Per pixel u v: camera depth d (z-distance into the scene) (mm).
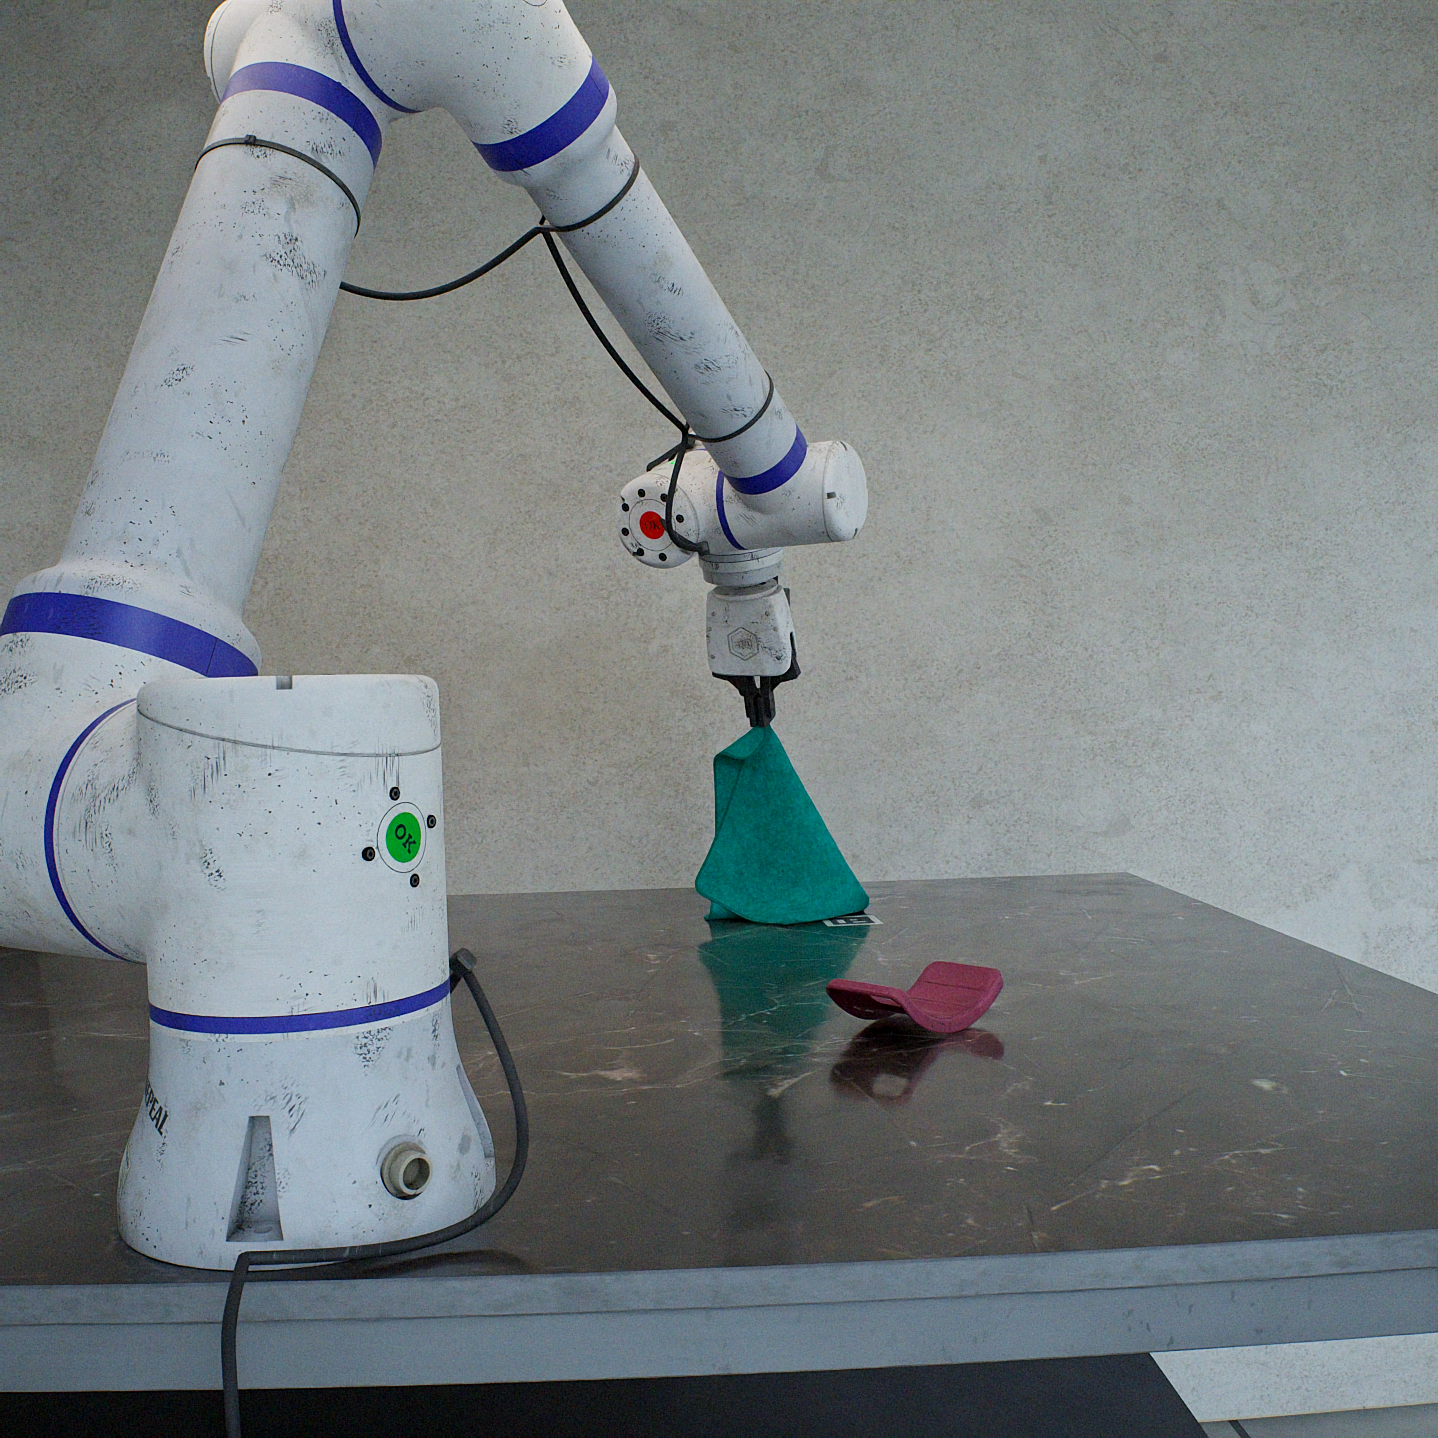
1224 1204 682
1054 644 2053
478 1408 1757
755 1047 1030
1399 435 2069
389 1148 665
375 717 677
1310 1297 647
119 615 787
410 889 695
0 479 1984
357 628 2010
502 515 2016
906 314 2035
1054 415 2047
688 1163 774
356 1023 669
